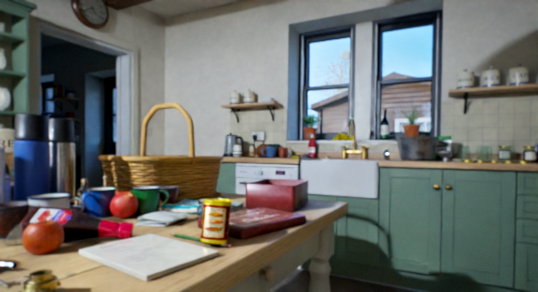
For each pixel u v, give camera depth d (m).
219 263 0.553
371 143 2.921
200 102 3.803
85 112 4.786
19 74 2.456
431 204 2.182
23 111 2.513
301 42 3.515
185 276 0.494
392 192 2.301
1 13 2.505
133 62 3.608
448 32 2.636
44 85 5.875
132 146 3.622
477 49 2.546
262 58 3.421
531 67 2.394
